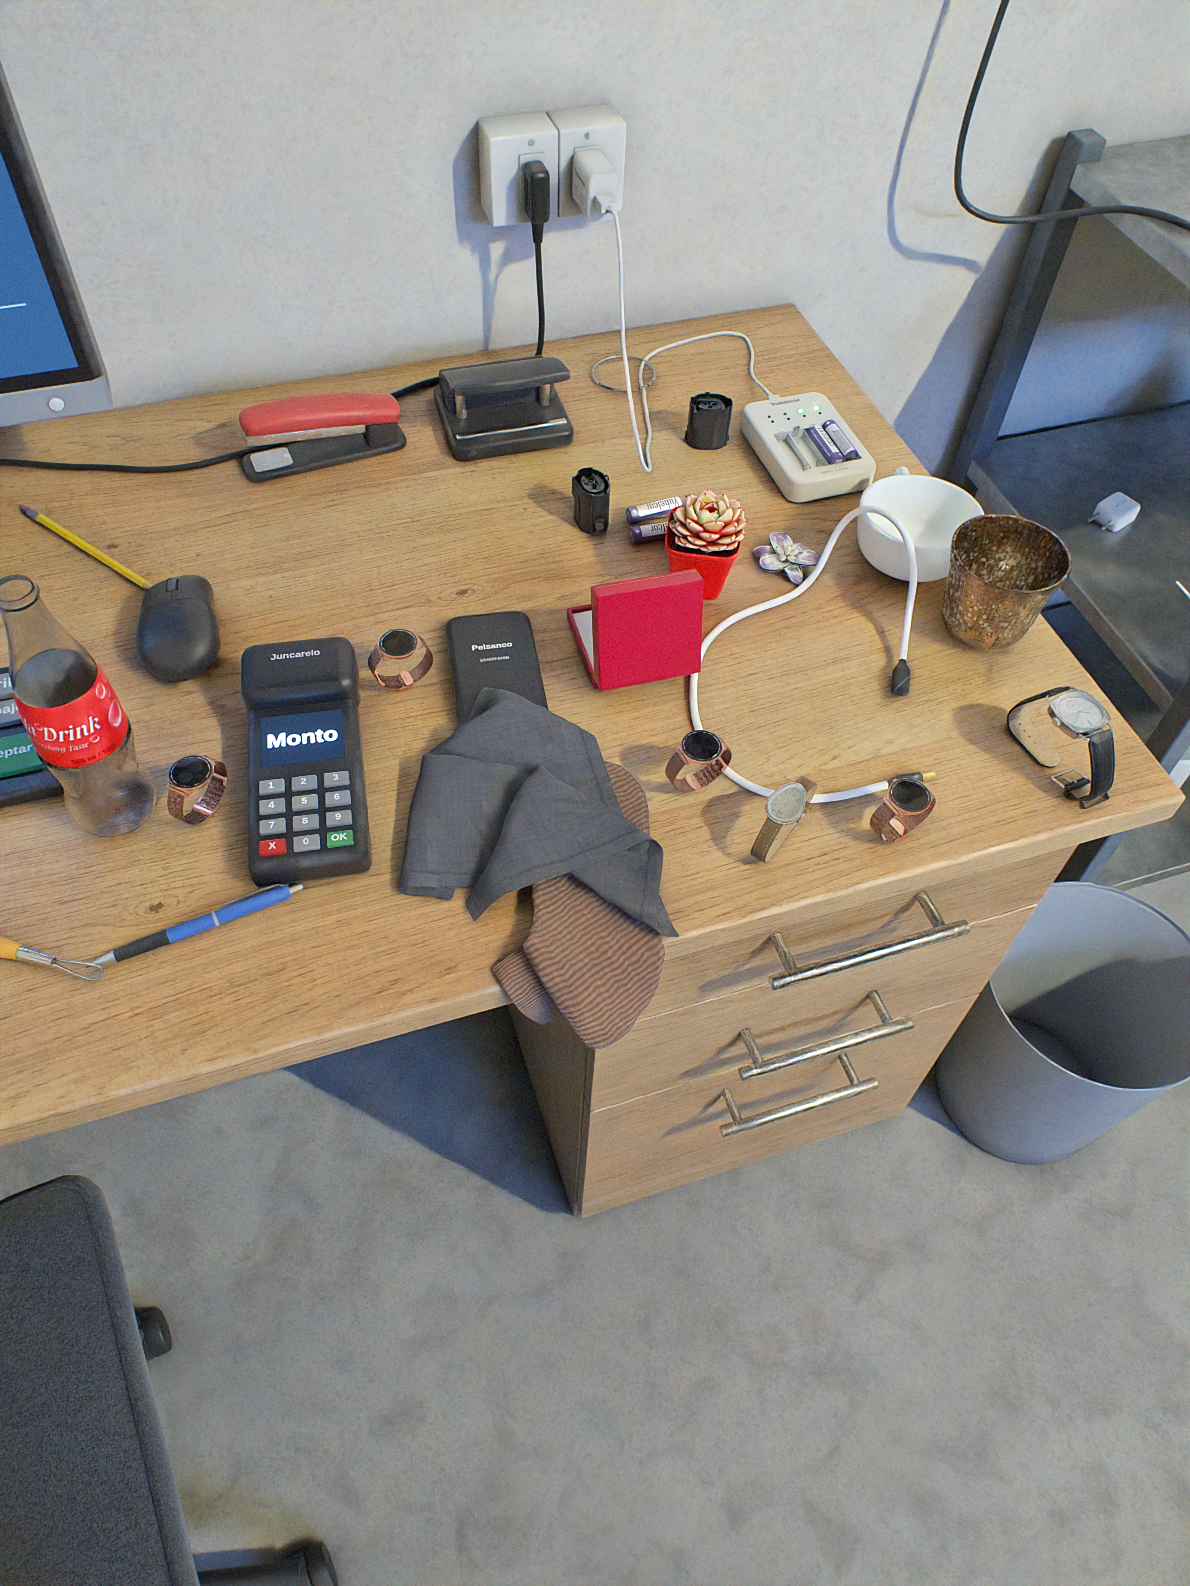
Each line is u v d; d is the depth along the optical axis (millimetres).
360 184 1001
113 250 979
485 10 927
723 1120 1210
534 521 1003
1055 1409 1268
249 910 750
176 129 923
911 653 918
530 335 1167
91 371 879
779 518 1014
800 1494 1212
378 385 1118
